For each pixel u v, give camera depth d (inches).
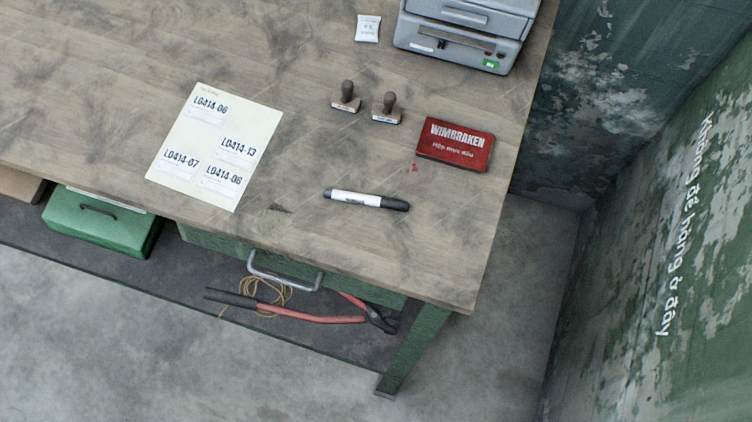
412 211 44.18
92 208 68.02
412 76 47.66
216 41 49.35
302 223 44.22
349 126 46.51
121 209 68.98
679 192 52.66
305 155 45.90
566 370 65.57
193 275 69.43
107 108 47.81
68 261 70.52
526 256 76.98
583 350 62.62
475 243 43.26
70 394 73.79
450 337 74.19
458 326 74.57
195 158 46.10
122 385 73.89
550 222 78.25
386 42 48.71
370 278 42.82
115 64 49.04
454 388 72.32
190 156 46.17
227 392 73.16
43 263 79.12
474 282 42.39
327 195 44.30
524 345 73.57
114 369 74.52
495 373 72.68
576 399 60.23
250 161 45.85
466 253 43.06
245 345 74.83
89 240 70.26
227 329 75.53
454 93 47.05
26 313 77.13
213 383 73.55
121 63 49.05
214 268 69.59
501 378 72.47
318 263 43.59
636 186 62.94
